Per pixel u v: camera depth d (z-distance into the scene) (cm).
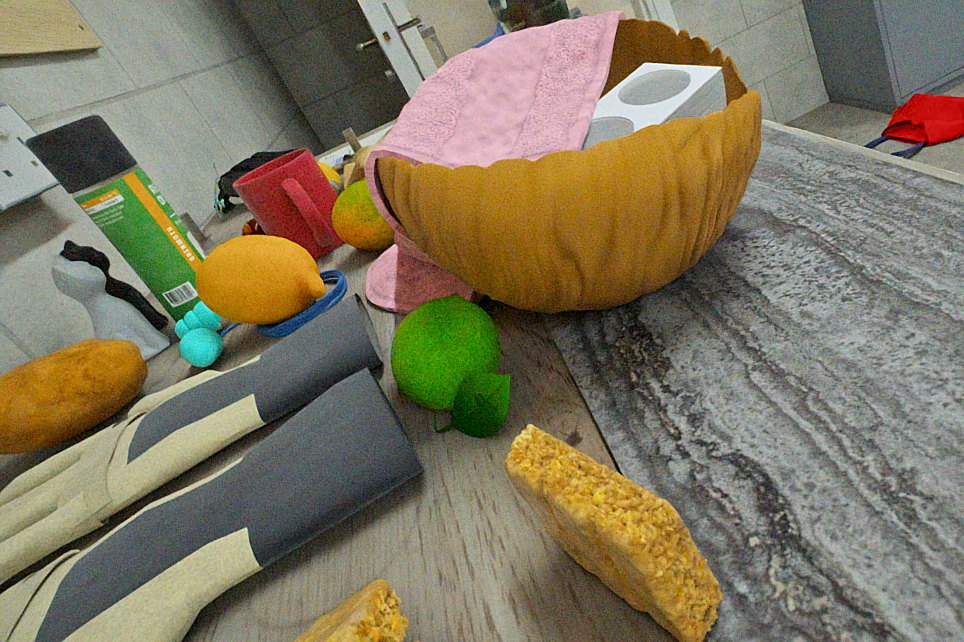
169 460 40.4
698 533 23.2
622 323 36.4
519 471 22.7
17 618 31.5
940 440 22.6
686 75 37.5
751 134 32.2
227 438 41.3
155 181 107.4
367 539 30.1
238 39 212.7
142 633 27.7
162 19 152.1
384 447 31.7
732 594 20.9
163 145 117.3
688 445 26.8
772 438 25.5
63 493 41.0
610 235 29.6
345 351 42.7
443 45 594.7
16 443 50.8
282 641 27.1
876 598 19.1
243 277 53.2
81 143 59.2
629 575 19.2
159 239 63.1
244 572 29.7
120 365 53.7
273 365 45.3
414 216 32.4
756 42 286.6
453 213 30.3
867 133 261.0
